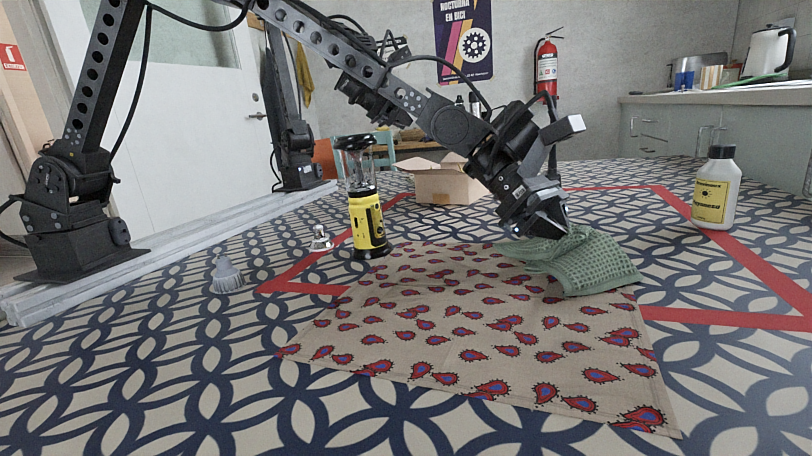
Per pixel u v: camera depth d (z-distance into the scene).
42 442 0.312
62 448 0.304
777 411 0.267
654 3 2.306
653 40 2.367
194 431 0.306
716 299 0.412
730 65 1.908
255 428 0.303
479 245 0.647
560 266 0.473
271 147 2.349
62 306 0.563
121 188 1.603
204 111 1.931
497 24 2.600
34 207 0.571
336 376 0.354
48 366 0.423
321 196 1.231
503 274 0.527
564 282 0.441
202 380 0.369
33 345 0.473
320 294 0.528
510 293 0.471
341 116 3.172
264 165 2.305
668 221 0.666
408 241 0.707
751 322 0.366
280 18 0.523
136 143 1.648
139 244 0.746
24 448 0.308
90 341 0.468
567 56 2.535
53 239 0.582
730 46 2.263
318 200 1.185
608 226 0.674
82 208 0.607
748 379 0.298
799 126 0.862
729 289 0.429
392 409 0.307
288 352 0.399
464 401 0.307
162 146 1.749
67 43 1.417
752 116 1.043
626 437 0.259
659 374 0.312
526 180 0.501
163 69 1.738
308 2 2.946
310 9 0.479
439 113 0.510
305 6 0.478
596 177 1.081
